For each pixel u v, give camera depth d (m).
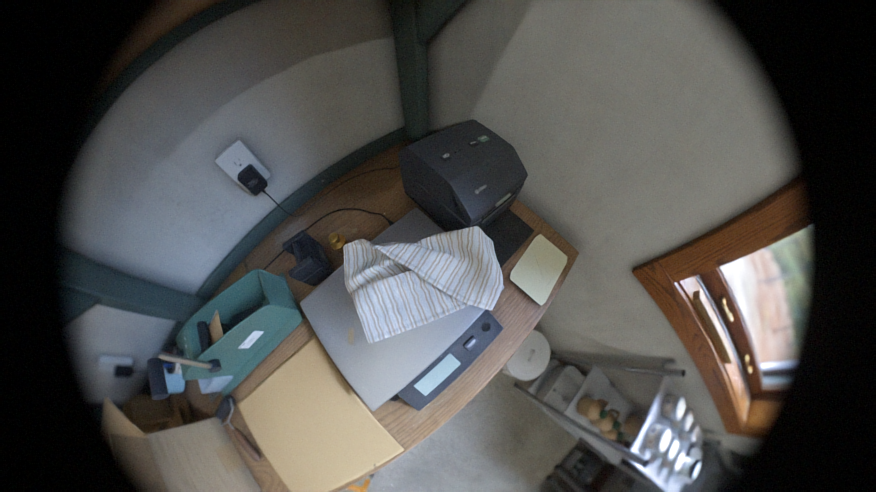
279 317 0.278
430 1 0.151
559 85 0.196
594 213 0.311
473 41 0.223
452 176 0.269
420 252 0.292
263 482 0.131
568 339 0.715
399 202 0.438
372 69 0.311
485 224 0.370
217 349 0.173
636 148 0.165
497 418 0.871
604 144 0.208
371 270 0.291
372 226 0.409
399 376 0.239
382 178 0.476
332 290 0.295
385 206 0.433
